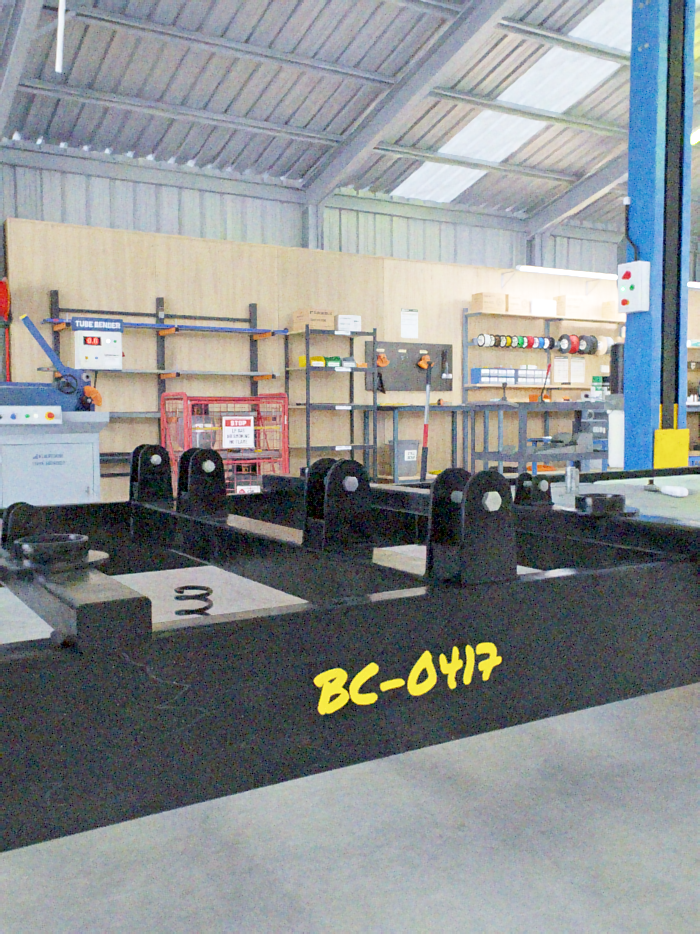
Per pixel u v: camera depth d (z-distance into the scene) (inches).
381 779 79.43
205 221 335.56
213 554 77.14
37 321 296.52
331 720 42.95
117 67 271.32
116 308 309.40
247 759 40.80
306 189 352.84
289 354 343.62
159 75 277.87
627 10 279.77
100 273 306.14
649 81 191.30
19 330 293.83
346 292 355.04
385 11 263.09
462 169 363.75
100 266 306.04
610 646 52.27
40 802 36.25
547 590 49.59
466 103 311.44
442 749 86.42
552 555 94.36
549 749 86.37
